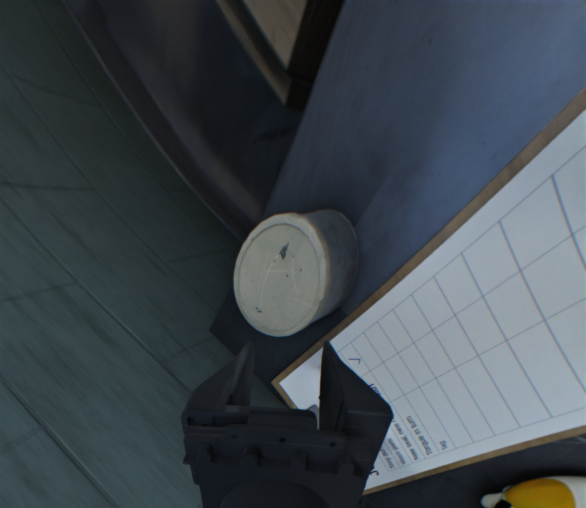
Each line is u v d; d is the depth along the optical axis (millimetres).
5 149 515
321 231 226
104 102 698
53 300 443
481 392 271
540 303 224
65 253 488
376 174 238
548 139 197
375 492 432
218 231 722
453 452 319
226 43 665
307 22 378
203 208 735
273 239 237
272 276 257
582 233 204
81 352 429
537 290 222
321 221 234
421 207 233
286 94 413
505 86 199
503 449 288
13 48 610
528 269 219
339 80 230
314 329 343
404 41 210
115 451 397
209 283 618
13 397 366
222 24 658
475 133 209
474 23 197
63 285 461
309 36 390
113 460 391
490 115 204
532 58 193
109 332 463
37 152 547
